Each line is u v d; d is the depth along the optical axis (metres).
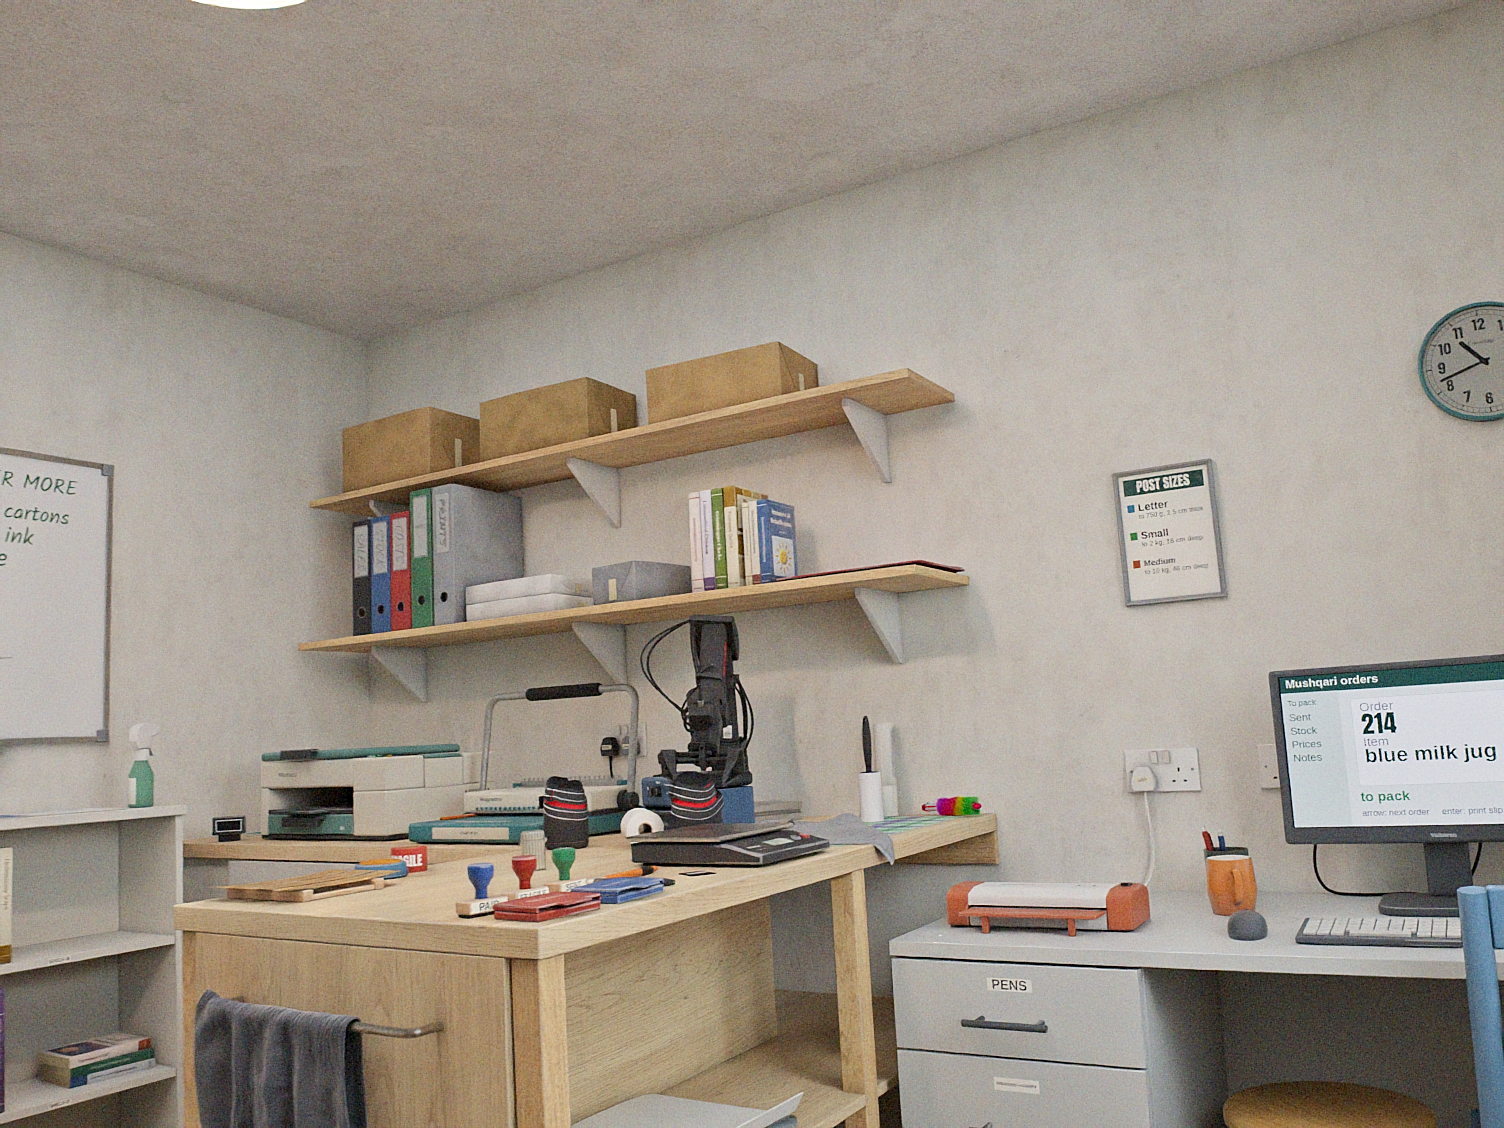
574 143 2.602
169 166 2.582
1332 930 1.761
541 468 3.145
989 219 2.706
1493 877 2.079
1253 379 2.373
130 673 2.996
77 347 2.973
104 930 2.832
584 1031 1.880
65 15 2.023
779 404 2.654
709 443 2.976
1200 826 2.352
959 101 2.511
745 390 2.735
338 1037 1.401
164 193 2.705
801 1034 2.360
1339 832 2.055
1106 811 2.452
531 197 2.851
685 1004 2.114
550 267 3.284
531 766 3.277
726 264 3.081
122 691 2.972
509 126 2.512
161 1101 2.717
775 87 2.418
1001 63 2.369
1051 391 2.594
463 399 3.543
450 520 3.116
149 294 3.163
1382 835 2.019
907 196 2.821
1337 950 1.701
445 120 2.471
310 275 3.235
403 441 3.314
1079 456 2.548
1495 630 2.113
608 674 3.164
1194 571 2.394
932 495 2.721
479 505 3.203
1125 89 2.491
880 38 2.261
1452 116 2.219
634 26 2.178
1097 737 2.475
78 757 2.855
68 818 2.547
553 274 3.335
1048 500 2.576
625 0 2.098
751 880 1.714
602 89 2.389
